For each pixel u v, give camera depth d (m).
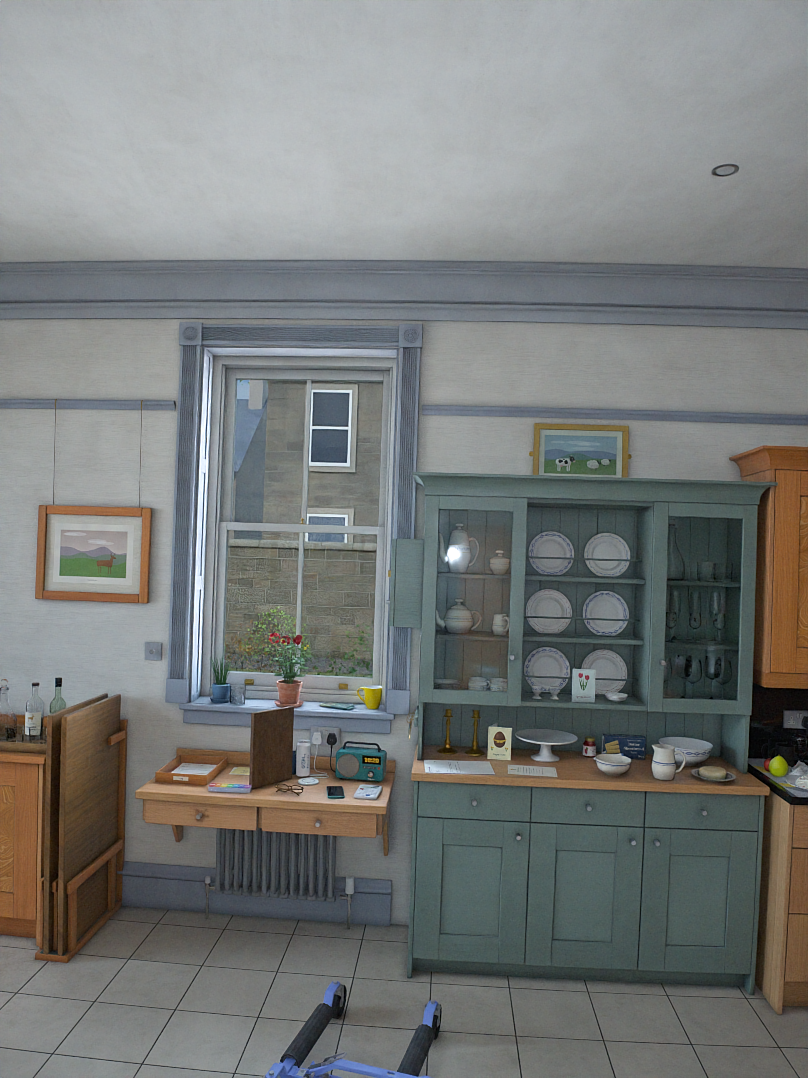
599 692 3.578
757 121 2.261
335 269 3.593
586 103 2.220
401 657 3.684
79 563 3.801
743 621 3.288
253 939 3.477
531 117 2.308
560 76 2.097
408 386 3.708
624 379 3.659
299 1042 2.543
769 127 2.289
